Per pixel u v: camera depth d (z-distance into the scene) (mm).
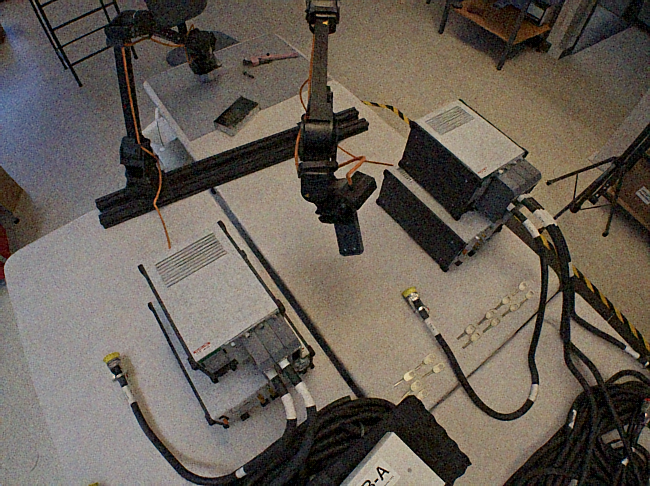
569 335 913
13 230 1990
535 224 2123
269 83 1623
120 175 2301
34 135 2520
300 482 731
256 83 1623
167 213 1244
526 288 1104
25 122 2603
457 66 2964
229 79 1640
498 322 1047
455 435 889
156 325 1036
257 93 1585
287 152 1343
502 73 2935
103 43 3174
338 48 3071
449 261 1081
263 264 1970
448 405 928
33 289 1087
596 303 1848
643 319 1798
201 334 666
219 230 785
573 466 797
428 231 1093
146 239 1188
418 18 3393
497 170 892
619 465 765
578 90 2862
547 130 2570
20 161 2382
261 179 1326
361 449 692
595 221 2141
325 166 716
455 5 3027
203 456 861
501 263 1150
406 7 3513
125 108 1030
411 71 2906
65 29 3368
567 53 3125
